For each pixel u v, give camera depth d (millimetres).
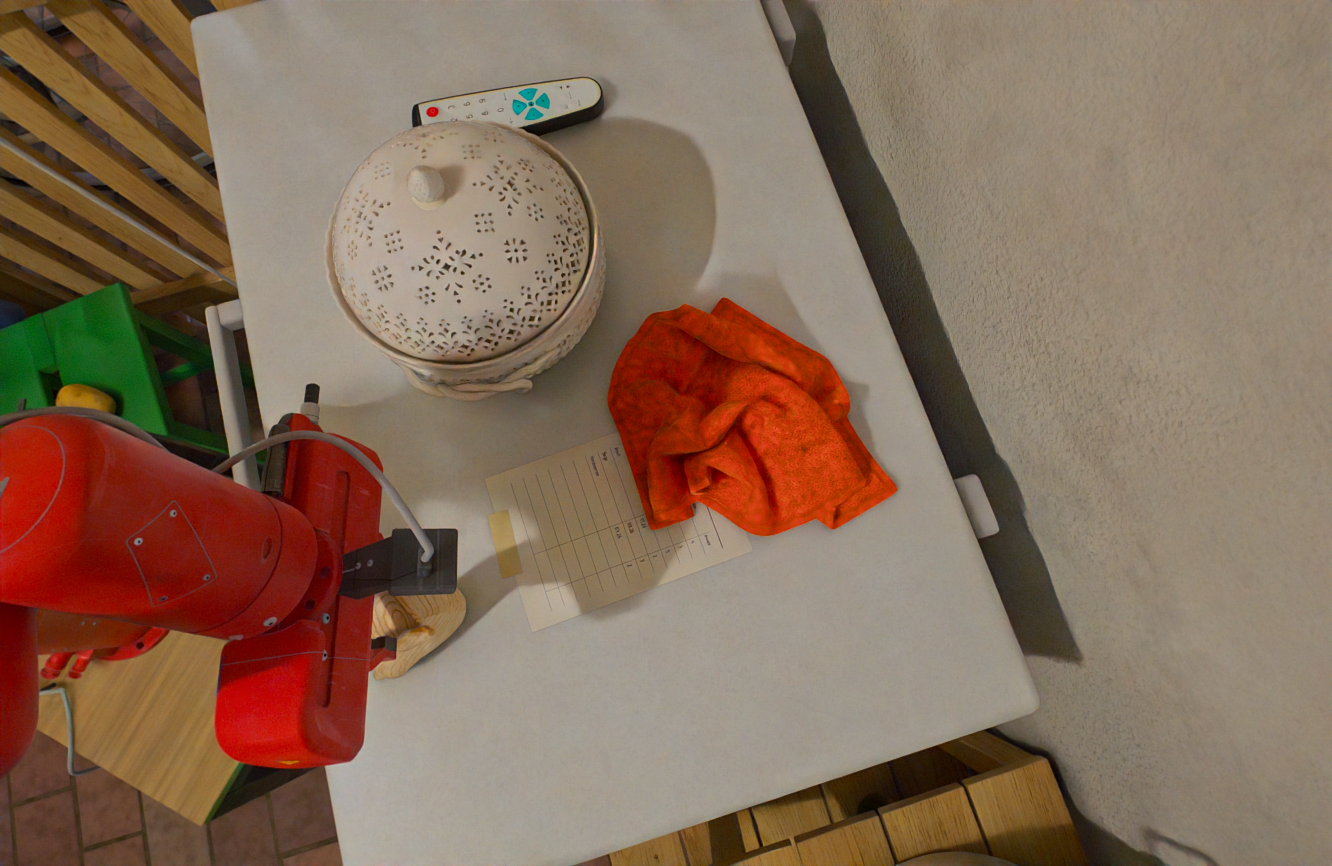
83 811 1373
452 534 400
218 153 719
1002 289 638
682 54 738
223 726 358
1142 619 578
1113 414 540
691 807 577
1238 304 404
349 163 714
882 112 768
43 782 1386
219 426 1544
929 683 597
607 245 690
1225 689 510
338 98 731
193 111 999
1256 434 424
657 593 616
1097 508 600
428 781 584
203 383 1568
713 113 722
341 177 710
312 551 365
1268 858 524
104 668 775
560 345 567
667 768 584
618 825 575
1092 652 671
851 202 923
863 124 811
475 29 748
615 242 691
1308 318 366
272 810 1373
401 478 641
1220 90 379
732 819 938
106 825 1367
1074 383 576
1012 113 555
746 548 623
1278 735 475
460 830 575
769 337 663
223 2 862
